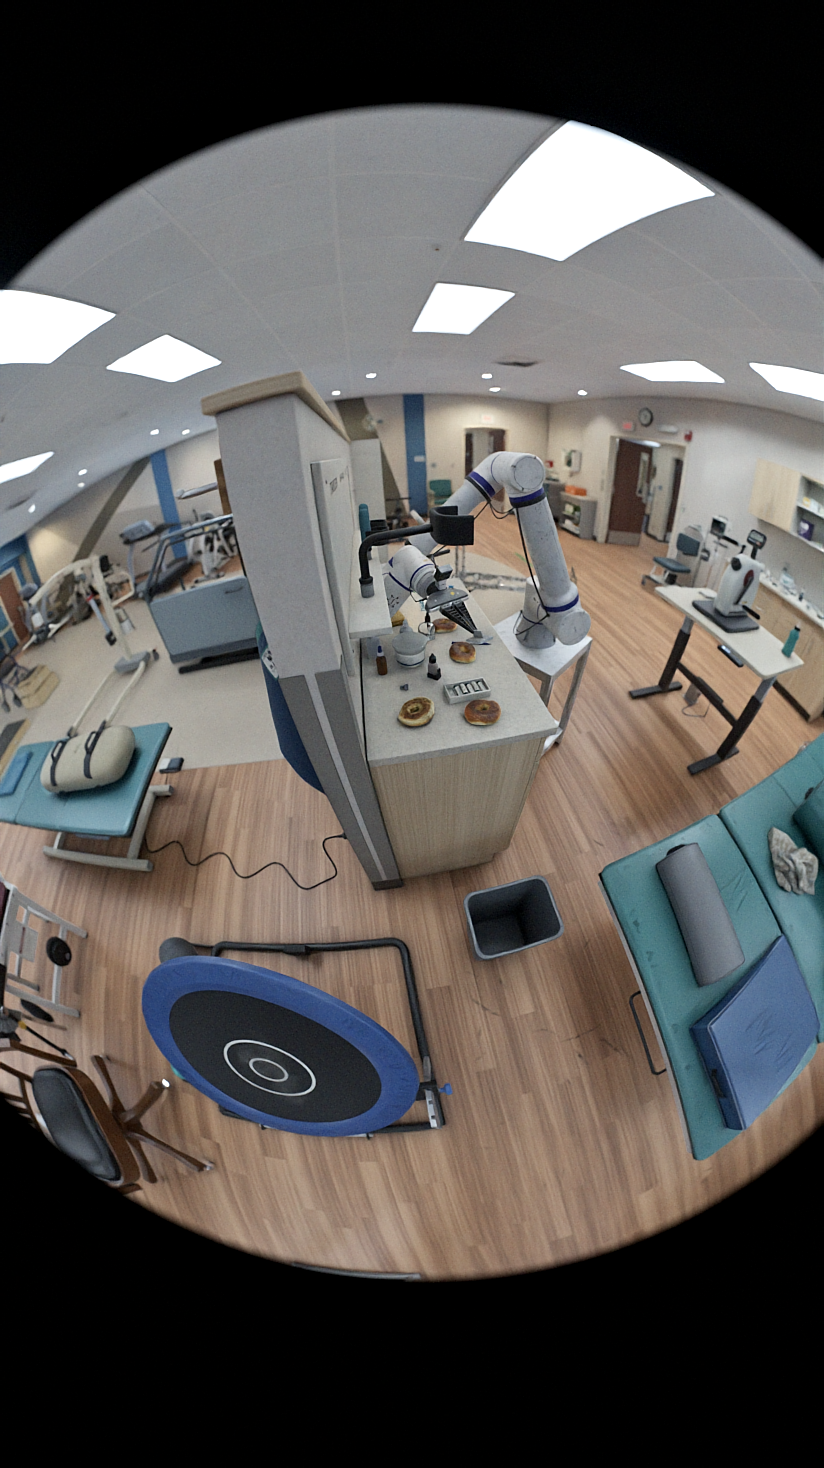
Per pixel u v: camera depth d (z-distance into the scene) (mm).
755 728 1915
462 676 1077
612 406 3945
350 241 577
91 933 911
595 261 587
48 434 1081
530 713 936
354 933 1209
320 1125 429
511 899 1104
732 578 1318
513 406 5695
